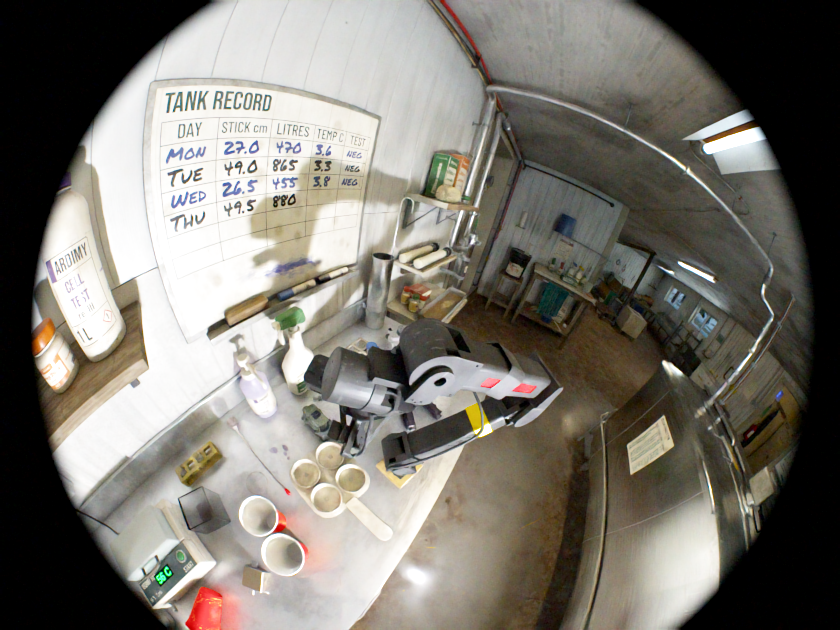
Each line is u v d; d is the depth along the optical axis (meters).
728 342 2.031
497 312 3.262
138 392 0.202
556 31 0.204
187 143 0.139
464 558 0.851
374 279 0.767
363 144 0.466
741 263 0.568
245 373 0.409
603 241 2.303
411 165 0.710
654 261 4.899
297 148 0.329
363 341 0.773
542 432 1.700
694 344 3.292
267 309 0.437
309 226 0.484
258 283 0.428
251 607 0.121
